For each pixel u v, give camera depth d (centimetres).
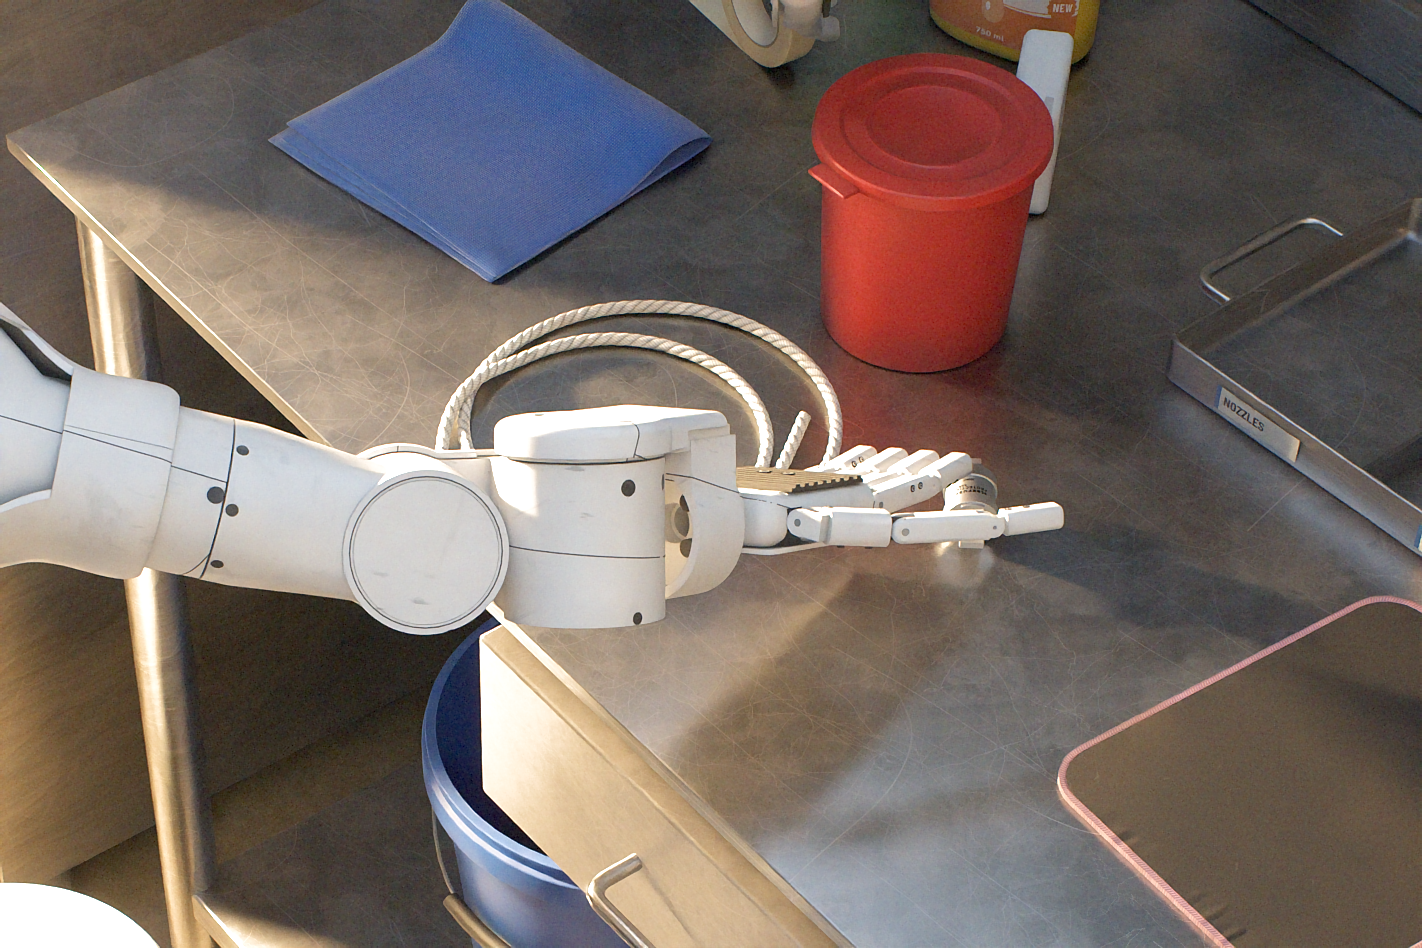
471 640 242.6
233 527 154.5
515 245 199.8
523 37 210.4
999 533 166.7
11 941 232.6
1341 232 197.4
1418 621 179.5
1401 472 186.8
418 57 211.6
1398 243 200.2
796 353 193.4
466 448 188.0
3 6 216.1
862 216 186.1
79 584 253.2
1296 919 165.8
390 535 155.7
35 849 269.1
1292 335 194.9
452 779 244.1
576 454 156.3
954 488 183.4
